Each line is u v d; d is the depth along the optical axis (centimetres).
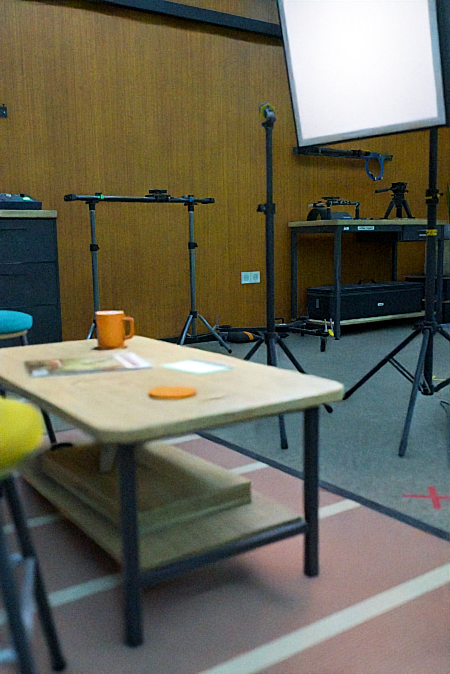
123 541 117.5
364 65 213.7
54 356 179.1
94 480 152.0
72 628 125.9
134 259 447.3
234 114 479.9
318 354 424.1
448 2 198.5
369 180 562.6
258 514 143.7
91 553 156.2
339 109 226.1
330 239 544.7
